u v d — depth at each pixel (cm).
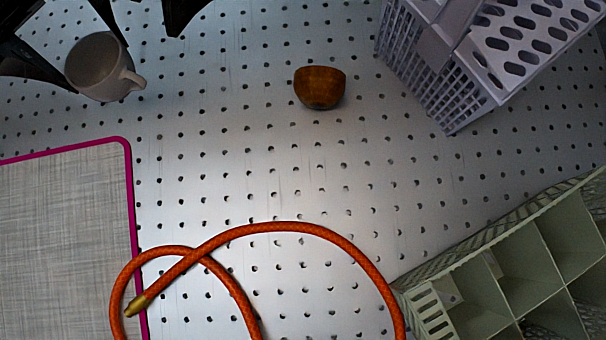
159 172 39.0
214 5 43.0
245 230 36.1
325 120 39.5
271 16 42.3
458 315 32.2
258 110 40.0
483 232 34.2
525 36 25.2
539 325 31.9
